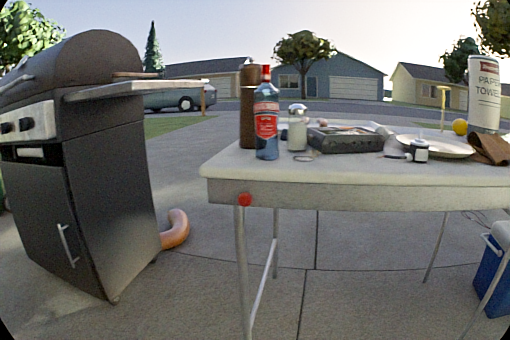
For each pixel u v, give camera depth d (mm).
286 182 401
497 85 473
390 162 411
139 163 1018
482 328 568
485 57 469
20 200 760
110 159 841
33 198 717
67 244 722
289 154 472
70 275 786
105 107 792
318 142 475
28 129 567
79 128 681
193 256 1283
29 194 721
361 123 846
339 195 390
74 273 769
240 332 810
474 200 341
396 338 690
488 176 321
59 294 849
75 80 635
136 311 866
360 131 490
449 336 610
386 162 411
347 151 469
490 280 673
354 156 452
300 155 453
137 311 867
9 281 796
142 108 1012
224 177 412
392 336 705
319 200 398
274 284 1076
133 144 972
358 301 922
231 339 776
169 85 685
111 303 848
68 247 726
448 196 351
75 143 669
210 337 780
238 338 781
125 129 915
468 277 885
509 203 322
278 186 405
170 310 899
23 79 523
